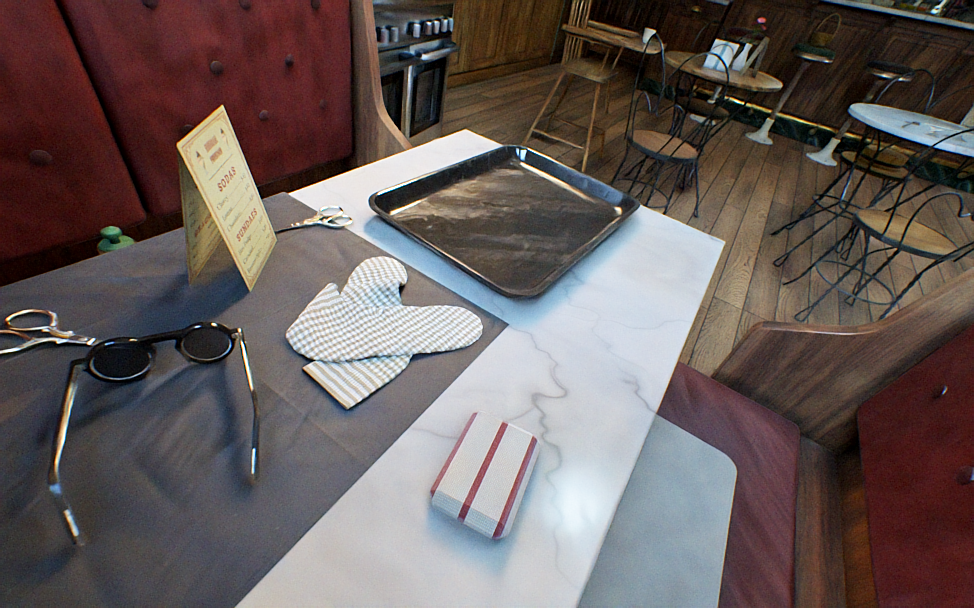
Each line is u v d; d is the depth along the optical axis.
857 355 0.762
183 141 0.387
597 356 0.514
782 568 0.645
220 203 0.440
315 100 1.006
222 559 0.301
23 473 0.322
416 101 1.912
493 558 0.331
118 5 0.657
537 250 0.657
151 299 0.460
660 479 0.713
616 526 0.642
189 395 0.386
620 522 0.648
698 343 1.741
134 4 0.670
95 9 0.640
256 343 0.441
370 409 0.408
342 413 0.399
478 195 0.754
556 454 0.407
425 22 1.628
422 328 0.487
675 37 4.438
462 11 3.354
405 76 1.652
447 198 0.727
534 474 0.388
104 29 0.657
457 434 0.405
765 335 0.831
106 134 0.717
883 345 0.734
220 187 0.441
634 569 0.602
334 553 0.315
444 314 0.515
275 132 0.961
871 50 3.764
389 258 0.576
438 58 1.825
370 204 0.621
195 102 0.799
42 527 0.300
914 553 0.523
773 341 0.828
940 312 0.673
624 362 0.514
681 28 4.382
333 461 0.365
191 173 0.396
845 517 0.758
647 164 3.153
